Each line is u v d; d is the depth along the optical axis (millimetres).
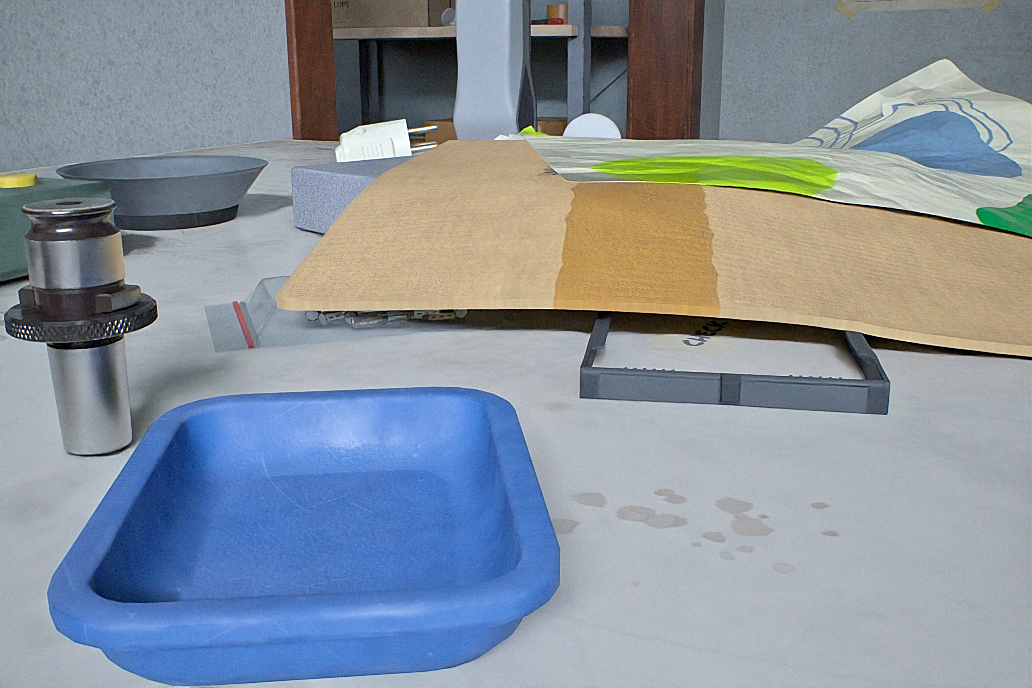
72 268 211
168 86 928
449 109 2687
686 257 325
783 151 498
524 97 797
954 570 176
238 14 994
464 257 328
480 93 777
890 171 464
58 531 192
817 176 438
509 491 167
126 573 154
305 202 495
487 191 390
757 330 326
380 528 183
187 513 184
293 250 459
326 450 210
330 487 200
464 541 177
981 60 2087
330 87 1111
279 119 1063
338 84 2830
